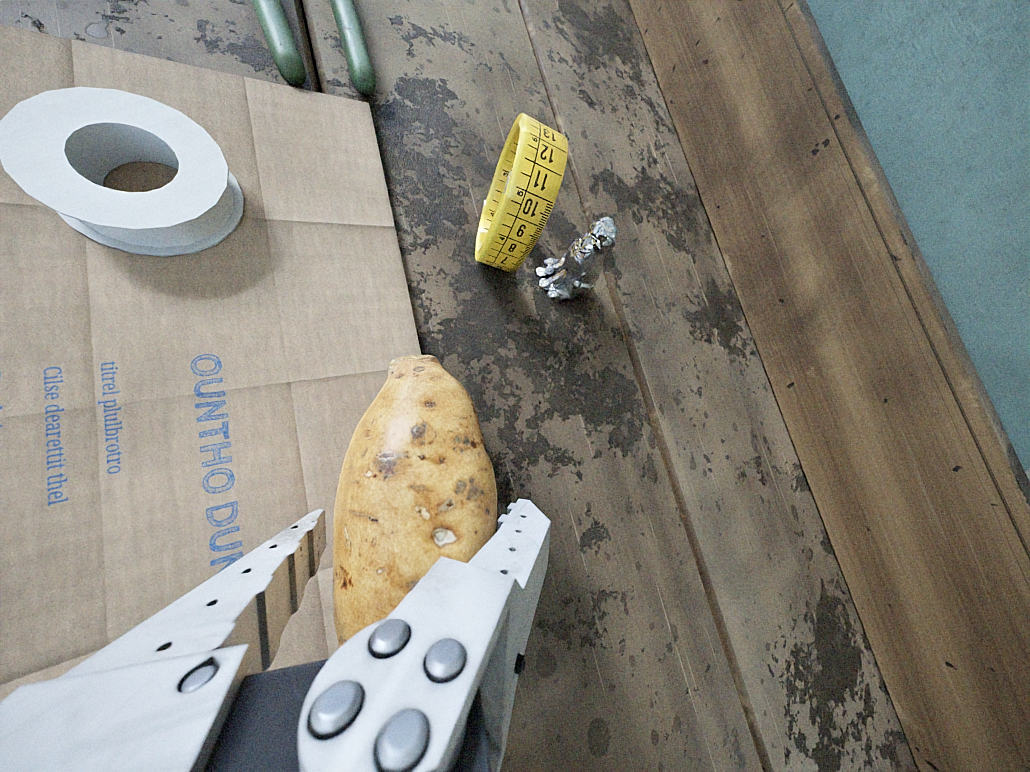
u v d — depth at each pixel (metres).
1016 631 0.172
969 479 0.176
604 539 0.166
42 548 0.091
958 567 0.185
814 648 0.207
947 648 0.195
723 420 0.223
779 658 0.194
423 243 0.163
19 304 0.100
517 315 0.176
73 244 0.108
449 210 0.174
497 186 0.167
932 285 0.182
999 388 0.179
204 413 0.111
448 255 0.167
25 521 0.091
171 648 0.056
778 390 0.249
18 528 0.090
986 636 0.181
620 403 0.190
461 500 0.091
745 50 0.230
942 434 0.181
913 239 0.188
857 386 0.209
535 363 0.173
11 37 0.114
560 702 0.139
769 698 0.184
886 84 0.195
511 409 0.162
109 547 0.096
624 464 0.181
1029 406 0.173
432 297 0.159
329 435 0.124
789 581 0.212
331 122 0.154
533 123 0.123
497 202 0.171
